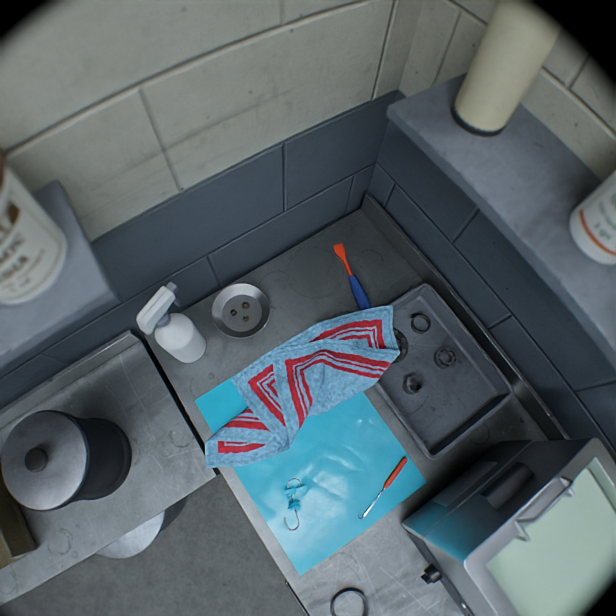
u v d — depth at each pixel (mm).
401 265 923
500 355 793
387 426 797
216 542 1494
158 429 795
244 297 880
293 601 1420
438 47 531
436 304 855
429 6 494
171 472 766
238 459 770
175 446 784
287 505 746
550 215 410
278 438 760
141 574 1446
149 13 327
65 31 293
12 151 362
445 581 623
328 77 544
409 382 825
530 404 783
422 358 842
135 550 1122
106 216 529
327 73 536
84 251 392
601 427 654
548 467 520
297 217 866
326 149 705
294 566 708
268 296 895
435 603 682
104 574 1442
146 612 1397
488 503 551
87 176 452
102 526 729
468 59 501
